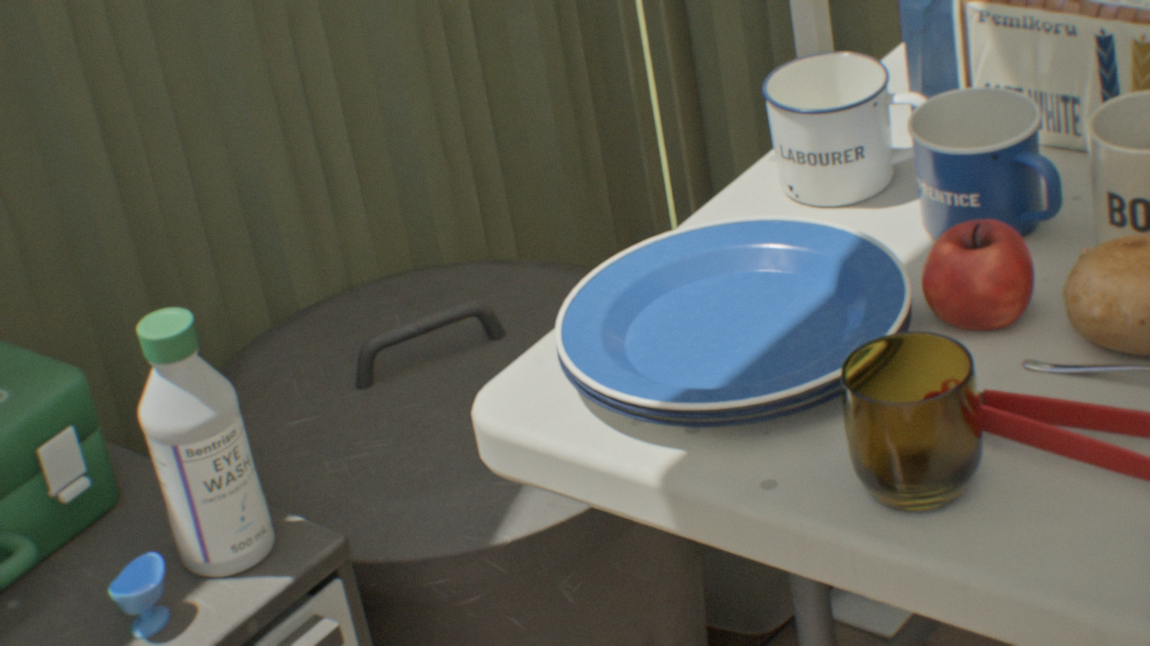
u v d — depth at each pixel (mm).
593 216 2794
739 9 2677
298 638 1799
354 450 2068
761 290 1755
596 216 2798
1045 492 1548
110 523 1885
